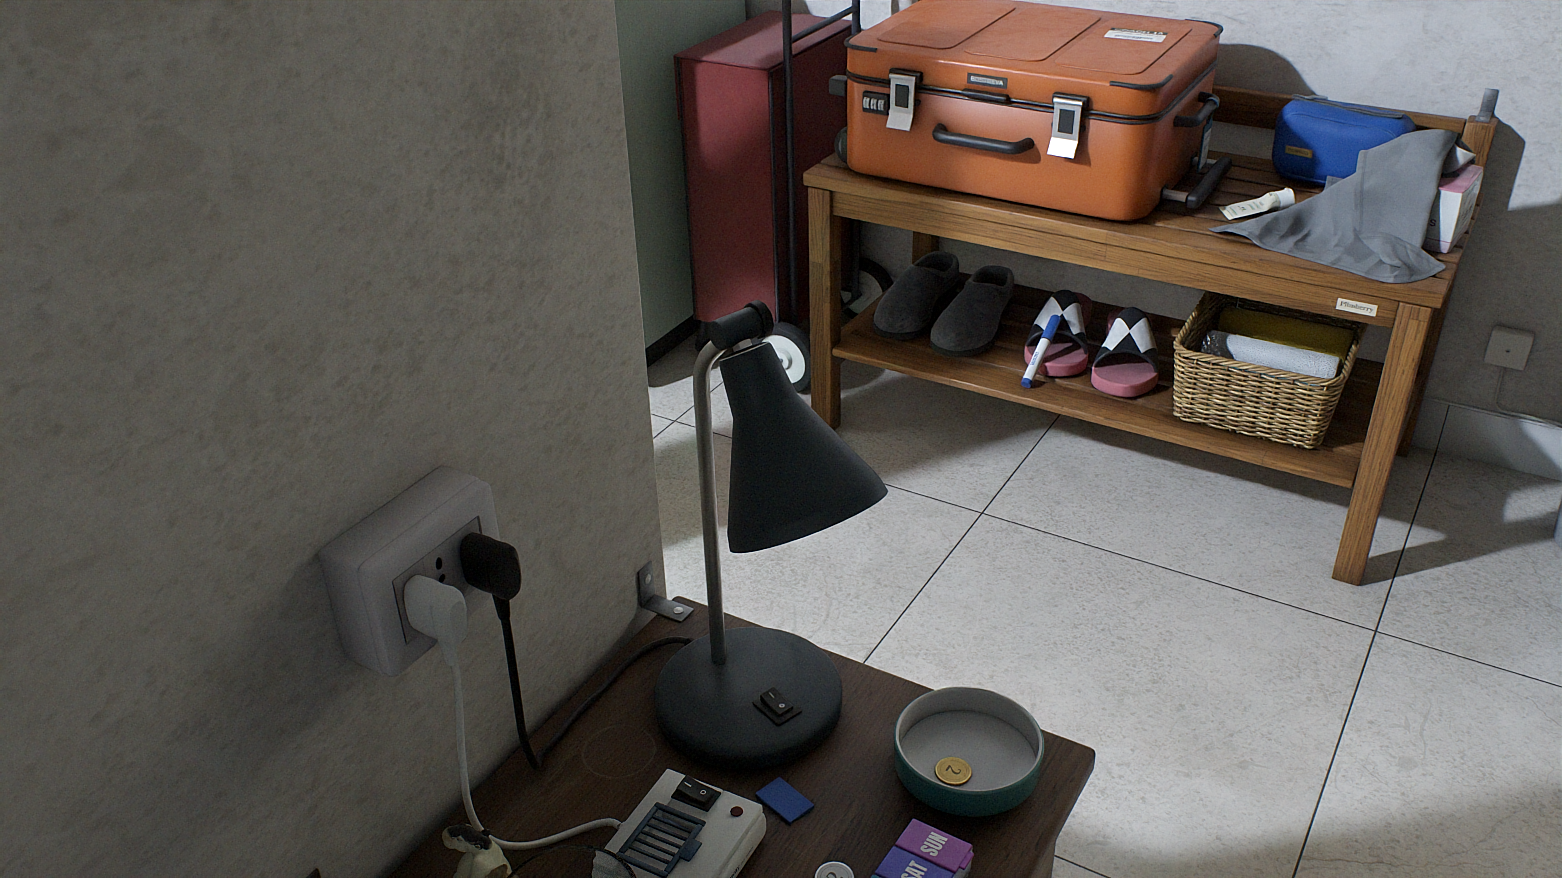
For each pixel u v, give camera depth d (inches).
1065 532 83.50
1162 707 70.33
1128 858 62.08
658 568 42.85
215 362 25.98
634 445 39.75
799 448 31.04
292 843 31.37
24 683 24.18
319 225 27.33
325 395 28.66
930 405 96.89
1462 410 87.89
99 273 23.38
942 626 76.28
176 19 23.40
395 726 33.53
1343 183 74.13
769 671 38.64
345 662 31.35
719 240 95.93
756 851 34.13
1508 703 69.88
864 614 77.36
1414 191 71.15
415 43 28.30
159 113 23.58
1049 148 74.88
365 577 29.02
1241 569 79.92
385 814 34.09
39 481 23.41
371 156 28.05
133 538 25.39
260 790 30.02
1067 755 36.63
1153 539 82.65
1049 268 99.05
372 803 33.53
